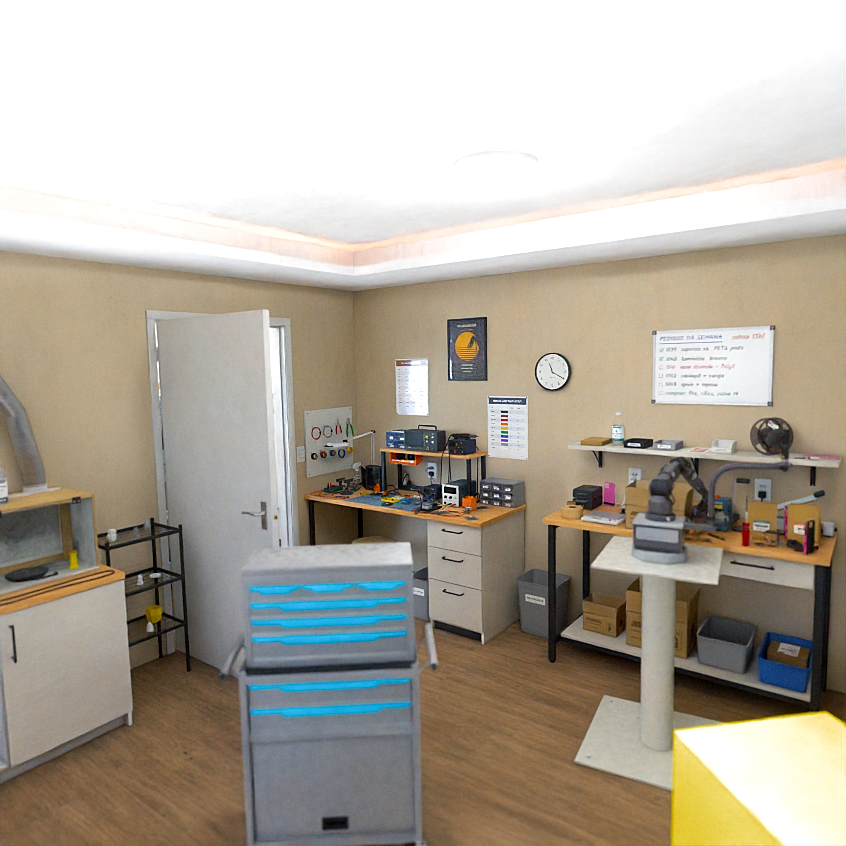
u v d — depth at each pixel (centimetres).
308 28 147.7
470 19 145.3
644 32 152.8
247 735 214.8
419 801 220.6
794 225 289.0
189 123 203.7
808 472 329.7
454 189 288.4
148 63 163.0
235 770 276.4
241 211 320.8
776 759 172.4
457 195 298.9
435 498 449.0
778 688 306.7
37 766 282.1
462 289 448.7
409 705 217.7
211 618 367.8
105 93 180.2
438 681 349.6
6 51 155.3
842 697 324.5
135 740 300.3
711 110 202.2
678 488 337.8
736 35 155.2
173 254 328.9
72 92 179.1
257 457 328.4
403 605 221.0
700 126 216.0
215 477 352.7
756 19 148.0
